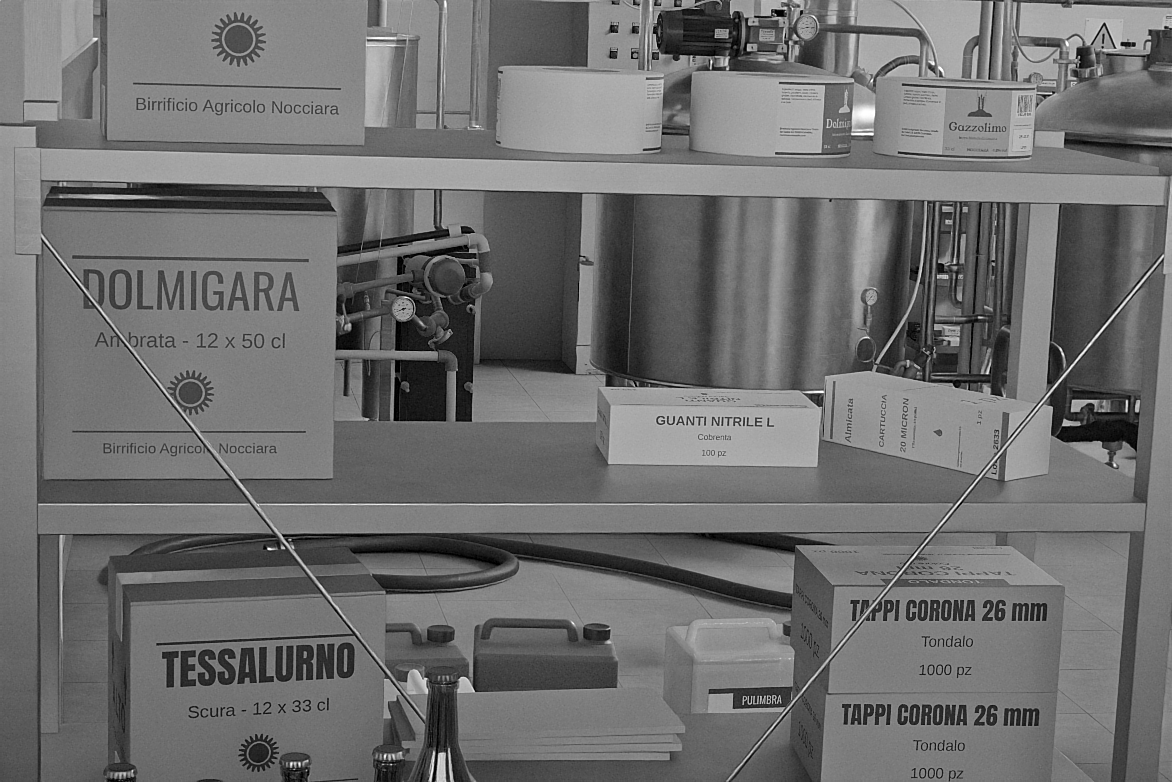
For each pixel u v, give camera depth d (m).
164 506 2.290
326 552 2.597
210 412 2.389
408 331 8.709
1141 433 2.475
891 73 11.876
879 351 8.407
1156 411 2.444
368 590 2.443
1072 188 2.388
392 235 9.042
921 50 8.247
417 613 7.008
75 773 2.585
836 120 2.468
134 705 2.384
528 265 11.737
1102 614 7.295
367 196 8.895
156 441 2.385
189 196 2.471
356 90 2.370
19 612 2.282
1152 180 2.401
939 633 2.579
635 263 8.342
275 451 2.409
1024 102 2.521
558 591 7.324
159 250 2.352
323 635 2.431
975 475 2.570
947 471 2.586
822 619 2.602
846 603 2.557
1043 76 12.012
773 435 2.569
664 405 2.554
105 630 6.703
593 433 2.728
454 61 11.338
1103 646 6.932
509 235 11.694
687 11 8.490
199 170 2.239
